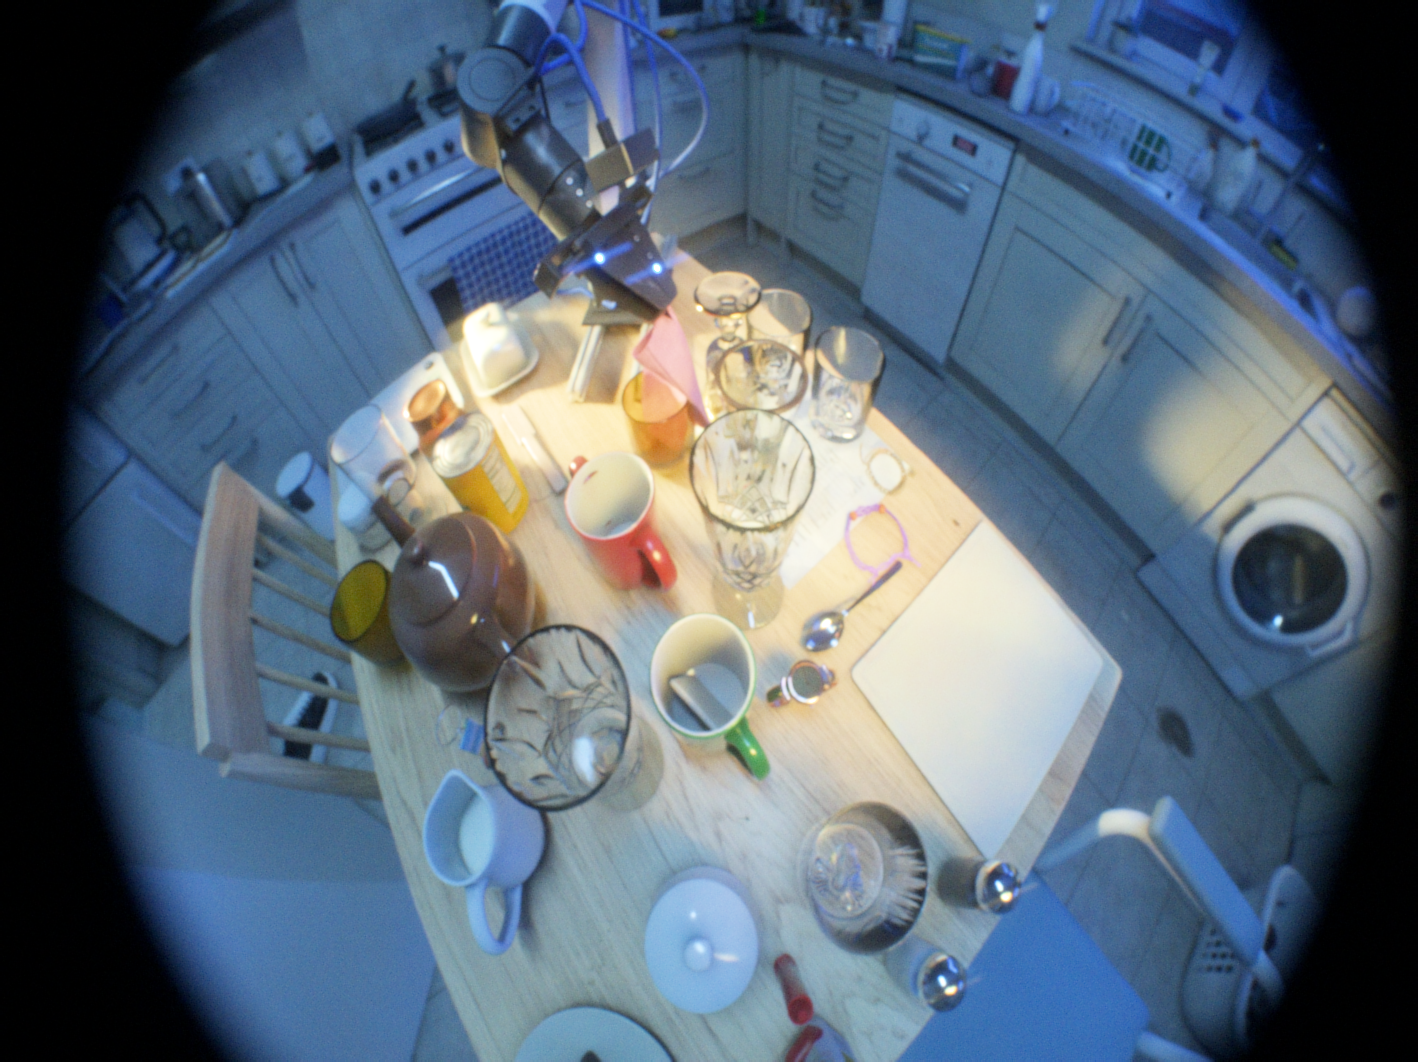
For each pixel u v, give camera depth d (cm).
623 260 33.8
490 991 26.4
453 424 41.9
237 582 35.5
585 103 129.7
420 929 72.9
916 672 39.1
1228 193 75.1
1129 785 93.2
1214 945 67.0
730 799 34.8
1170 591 112.4
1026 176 98.4
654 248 36.2
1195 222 68.2
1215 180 81.6
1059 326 112.2
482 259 132.0
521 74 26.4
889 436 53.4
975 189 111.8
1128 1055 25.5
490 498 42.7
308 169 94.4
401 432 53.4
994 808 32.7
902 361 173.5
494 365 56.2
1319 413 57.0
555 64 28.5
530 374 60.2
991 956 34.4
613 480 42.5
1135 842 85.6
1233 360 71.4
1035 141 88.2
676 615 42.8
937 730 36.4
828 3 141.7
